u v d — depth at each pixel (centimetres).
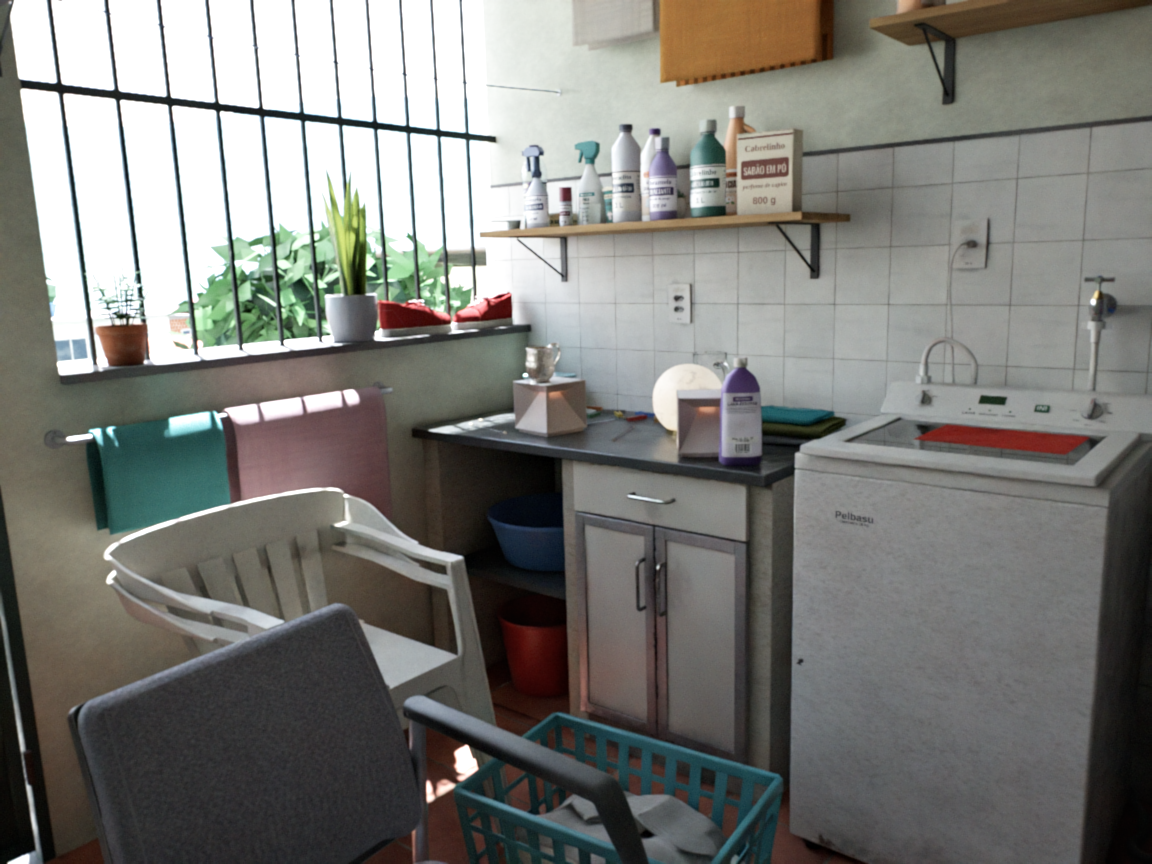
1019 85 216.5
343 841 125.3
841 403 257.1
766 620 219.3
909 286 240.1
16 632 204.8
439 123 300.8
